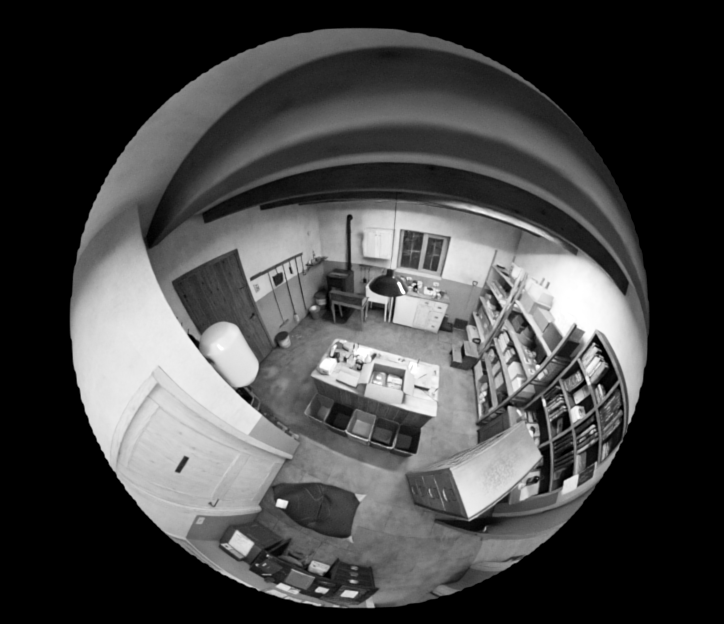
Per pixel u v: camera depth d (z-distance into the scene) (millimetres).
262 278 2602
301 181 826
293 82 60
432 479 926
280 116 102
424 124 86
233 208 1106
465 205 1264
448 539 659
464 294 3394
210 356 797
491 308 2740
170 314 449
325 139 132
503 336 2063
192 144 121
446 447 1762
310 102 87
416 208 2764
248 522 736
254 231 2156
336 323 3959
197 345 1282
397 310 3684
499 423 1440
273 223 2455
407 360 2046
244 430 947
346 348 2158
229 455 834
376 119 94
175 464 361
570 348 839
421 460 1667
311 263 3690
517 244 2282
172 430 435
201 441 620
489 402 2106
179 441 459
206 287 1669
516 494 550
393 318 3861
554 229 438
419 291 3317
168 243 1002
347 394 1789
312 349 3285
